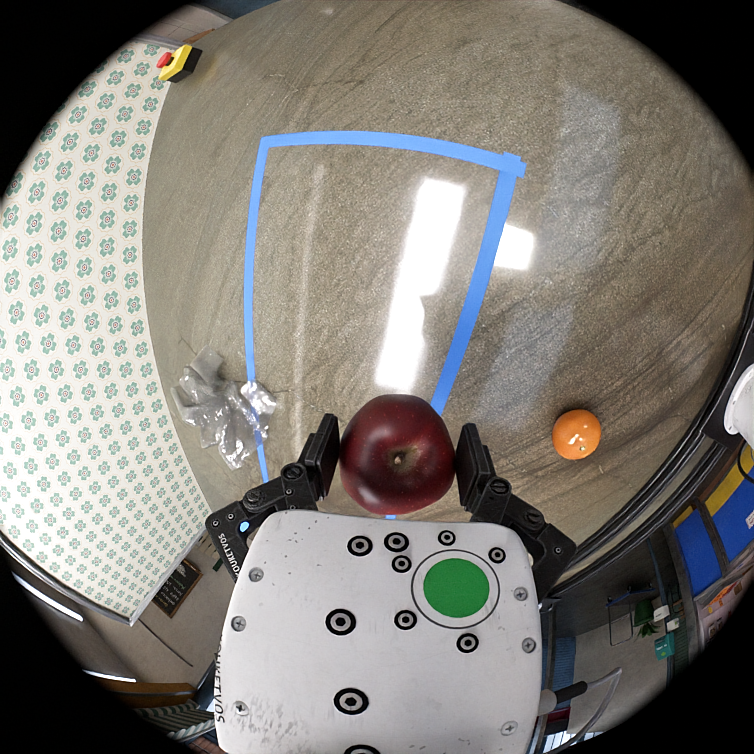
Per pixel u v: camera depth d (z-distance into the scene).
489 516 0.092
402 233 0.266
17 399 0.145
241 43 0.144
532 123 0.165
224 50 0.149
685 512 1.087
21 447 0.147
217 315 0.397
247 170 0.269
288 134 0.235
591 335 0.248
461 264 0.264
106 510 0.391
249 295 0.359
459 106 0.179
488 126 0.183
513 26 0.085
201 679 0.864
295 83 0.193
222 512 0.093
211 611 1.591
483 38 0.113
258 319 0.374
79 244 0.228
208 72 0.177
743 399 0.127
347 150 0.234
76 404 0.311
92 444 0.361
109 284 0.340
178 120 0.234
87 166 0.153
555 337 0.265
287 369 0.399
